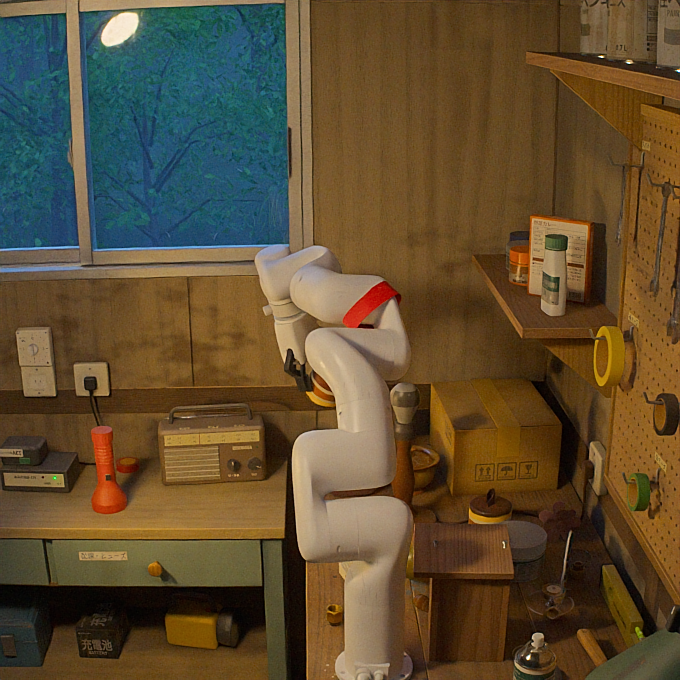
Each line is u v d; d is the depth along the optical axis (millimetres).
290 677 2731
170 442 2376
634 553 1802
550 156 2353
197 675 2405
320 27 2249
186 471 2401
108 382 2487
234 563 2249
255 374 2510
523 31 2259
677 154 1457
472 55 2275
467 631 1618
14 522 2232
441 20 2249
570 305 1983
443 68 2284
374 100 2305
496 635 1616
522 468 2210
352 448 1524
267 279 1931
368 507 1506
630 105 1597
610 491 1829
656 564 1563
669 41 1122
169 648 2513
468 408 2283
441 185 2371
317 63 2276
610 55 1314
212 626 2479
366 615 1537
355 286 1705
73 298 2439
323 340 1604
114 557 2239
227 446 2397
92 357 2488
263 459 2421
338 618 1738
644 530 1646
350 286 1702
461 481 2208
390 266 2431
